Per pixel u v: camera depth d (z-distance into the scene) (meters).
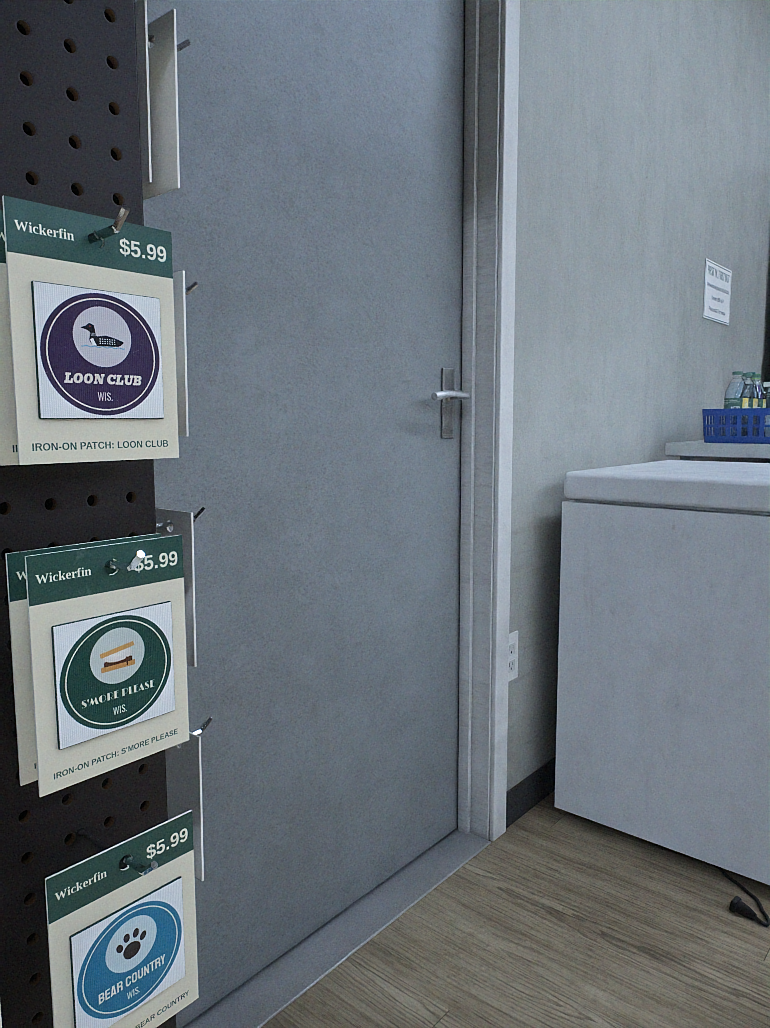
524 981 1.292
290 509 1.279
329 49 1.269
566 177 1.771
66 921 0.396
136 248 0.397
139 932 0.429
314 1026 1.197
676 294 2.374
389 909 1.477
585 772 1.754
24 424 0.360
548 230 1.725
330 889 1.433
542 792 1.904
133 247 0.396
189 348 1.101
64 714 0.384
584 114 1.816
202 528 1.143
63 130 0.414
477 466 1.644
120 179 0.441
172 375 0.420
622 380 2.106
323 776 1.394
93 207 0.430
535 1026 1.196
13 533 0.409
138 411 0.403
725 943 1.384
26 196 0.401
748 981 1.290
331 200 1.299
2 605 0.408
